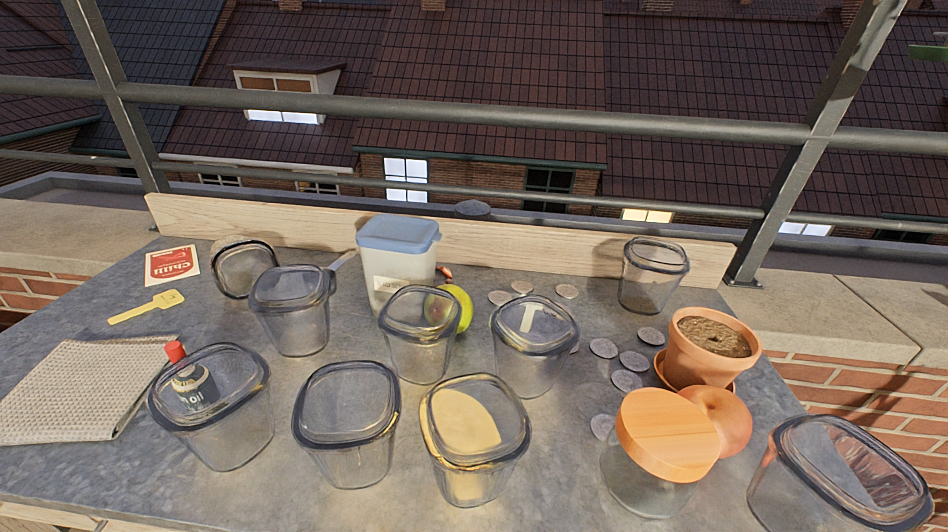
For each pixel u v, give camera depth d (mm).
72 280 983
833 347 777
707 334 495
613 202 863
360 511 378
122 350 528
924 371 811
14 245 949
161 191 994
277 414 465
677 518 383
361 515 375
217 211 764
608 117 764
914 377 823
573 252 716
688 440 342
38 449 419
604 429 460
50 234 1000
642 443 338
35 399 459
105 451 420
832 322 810
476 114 788
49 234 1000
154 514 369
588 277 742
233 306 631
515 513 382
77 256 918
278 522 367
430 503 387
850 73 673
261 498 385
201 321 598
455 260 758
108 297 639
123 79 868
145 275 694
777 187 806
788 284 926
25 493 381
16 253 923
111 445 425
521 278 729
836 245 2628
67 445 424
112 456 415
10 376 498
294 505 381
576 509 387
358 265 746
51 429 426
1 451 415
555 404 492
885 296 898
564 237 701
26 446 421
